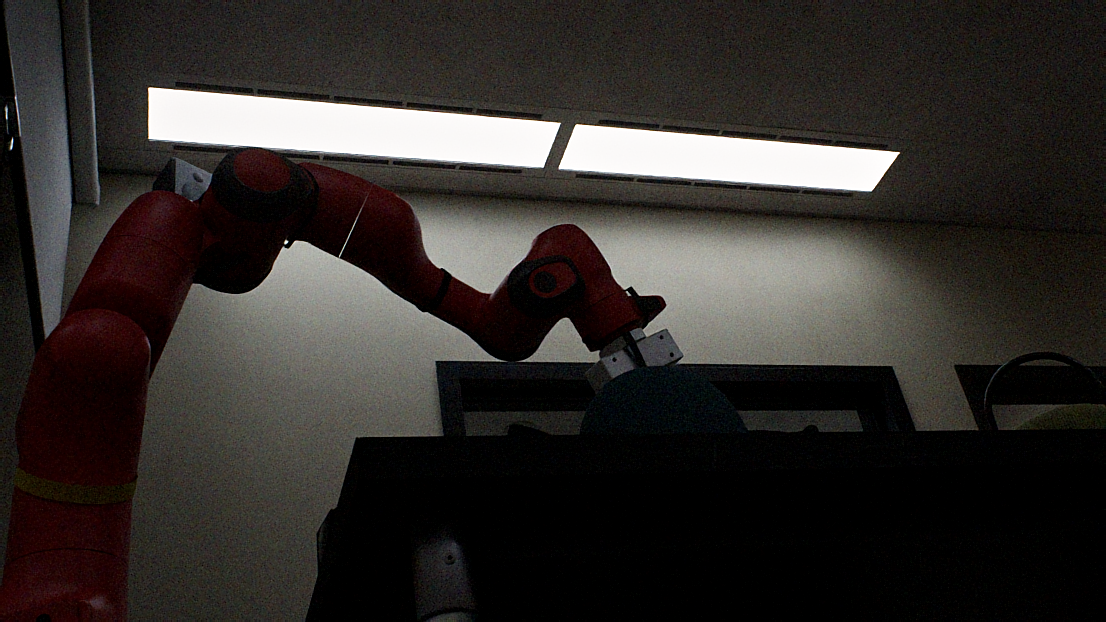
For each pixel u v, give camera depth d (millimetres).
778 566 1211
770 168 3727
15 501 1133
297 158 3293
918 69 3457
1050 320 4032
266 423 2910
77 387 1137
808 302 3729
